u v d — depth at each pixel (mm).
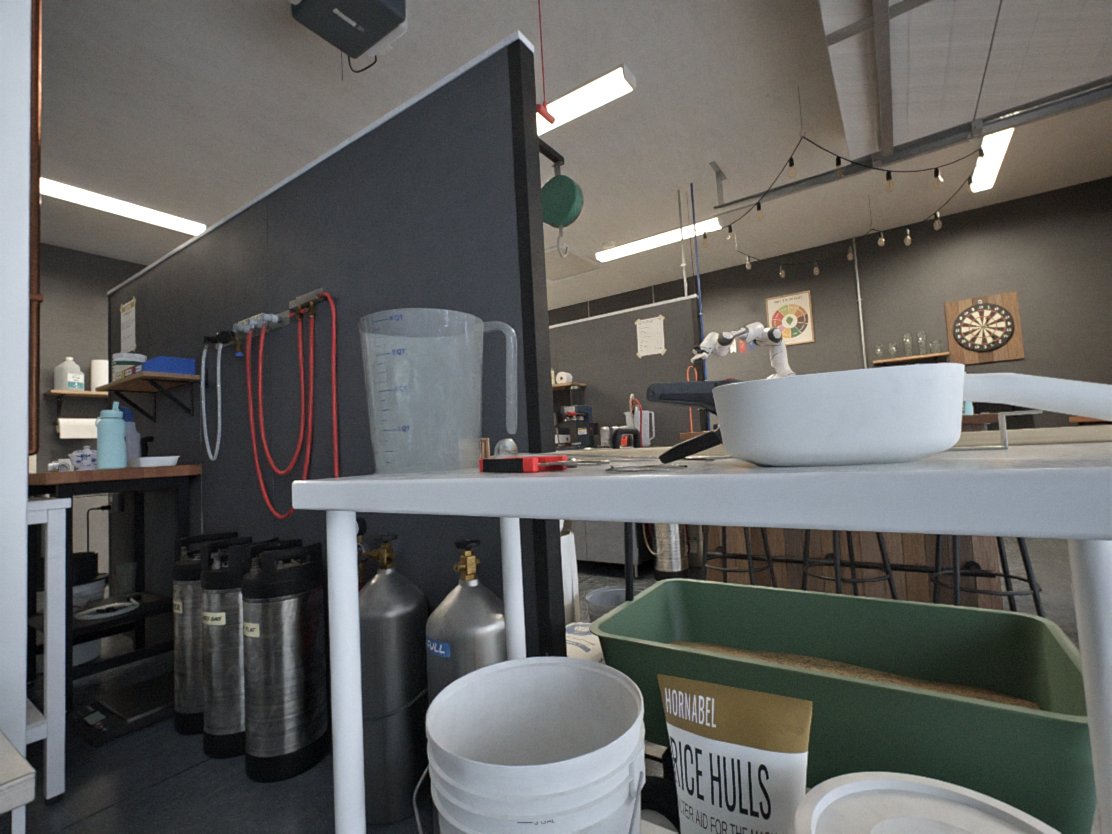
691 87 2786
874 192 4141
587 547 3493
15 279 883
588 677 841
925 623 1134
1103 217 4107
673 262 5504
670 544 3207
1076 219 4194
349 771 669
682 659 984
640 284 6206
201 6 2130
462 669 1083
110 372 2975
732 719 657
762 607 1324
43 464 4110
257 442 2006
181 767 1520
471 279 1379
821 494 335
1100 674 533
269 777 1418
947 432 369
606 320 4172
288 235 1906
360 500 610
